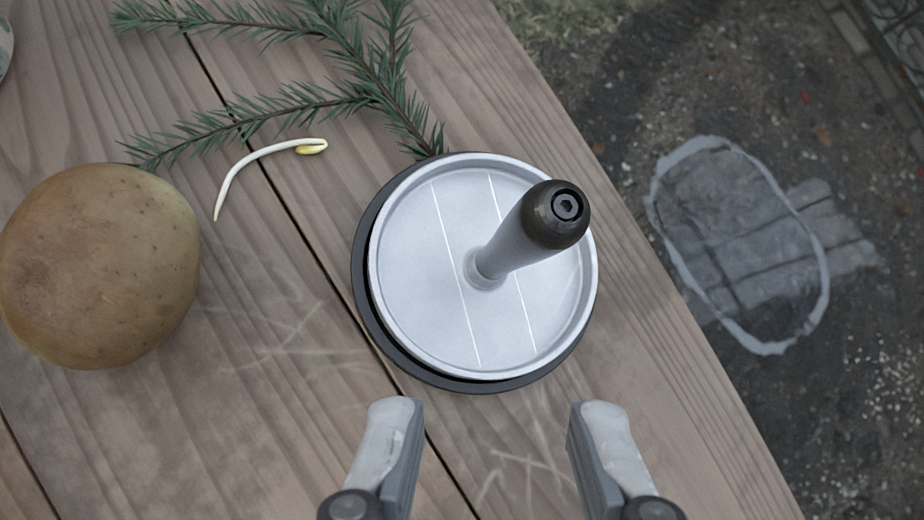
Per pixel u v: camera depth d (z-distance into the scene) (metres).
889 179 1.374
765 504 0.300
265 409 0.249
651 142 1.203
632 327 0.294
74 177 0.180
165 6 0.260
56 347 0.183
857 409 1.248
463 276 0.247
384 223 0.235
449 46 0.291
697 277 1.186
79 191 0.177
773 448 1.179
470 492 0.265
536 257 0.175
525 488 0.271
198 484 0.239
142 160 0.249
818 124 1.333
